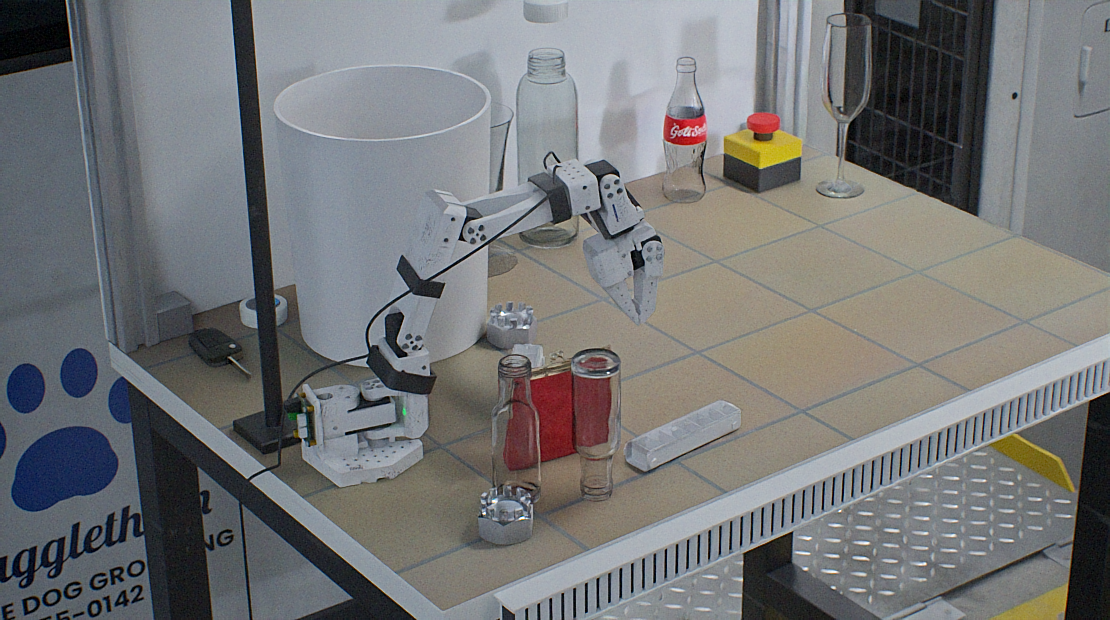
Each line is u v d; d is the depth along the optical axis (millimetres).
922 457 2024
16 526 2495
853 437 2002
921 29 4449
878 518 3429
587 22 2440
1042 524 3410
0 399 2422
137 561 2613
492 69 2380
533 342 2186
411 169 2035
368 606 1885
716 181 2569
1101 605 2392
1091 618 2409
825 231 2432
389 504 1900
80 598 2585
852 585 3257
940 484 3526
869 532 3393
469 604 1764
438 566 1808
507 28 2373
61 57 2311
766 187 2537
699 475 1941
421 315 1904
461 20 2330
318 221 2078
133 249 2140
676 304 2263
